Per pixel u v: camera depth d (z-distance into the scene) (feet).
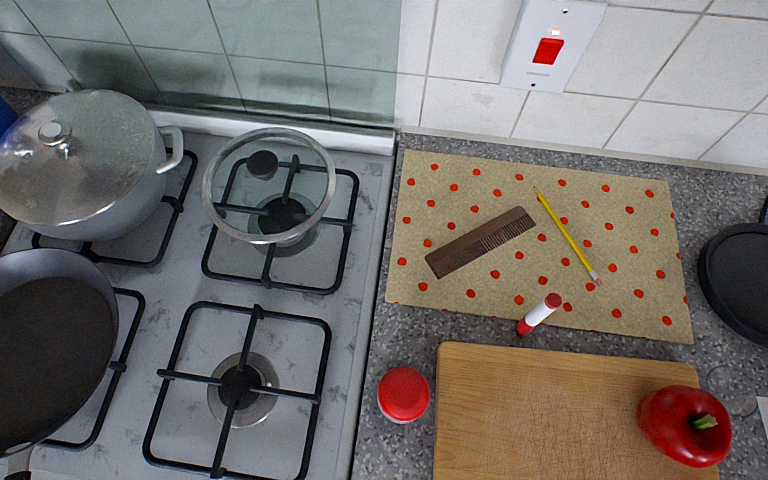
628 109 2.293
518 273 2.271
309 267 2.422
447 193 2.476
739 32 1.841
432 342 2.137
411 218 2.409
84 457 2.030
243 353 2.097
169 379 2.135
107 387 2.160
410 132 2.667
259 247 2.467
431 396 2.033
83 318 2.155
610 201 2.449
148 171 2.150
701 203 2.452
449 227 2.386
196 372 2.189
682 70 2.040
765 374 2.064
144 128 2.205
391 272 2.280
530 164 2.554
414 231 2.373
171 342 2.252
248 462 2.018
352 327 2.281
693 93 2.143
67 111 2.201
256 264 2.431
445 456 1.874
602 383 1.996
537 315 1.891
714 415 1.683
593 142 2.547
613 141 2.515
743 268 2.233
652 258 2.300
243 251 2.465
